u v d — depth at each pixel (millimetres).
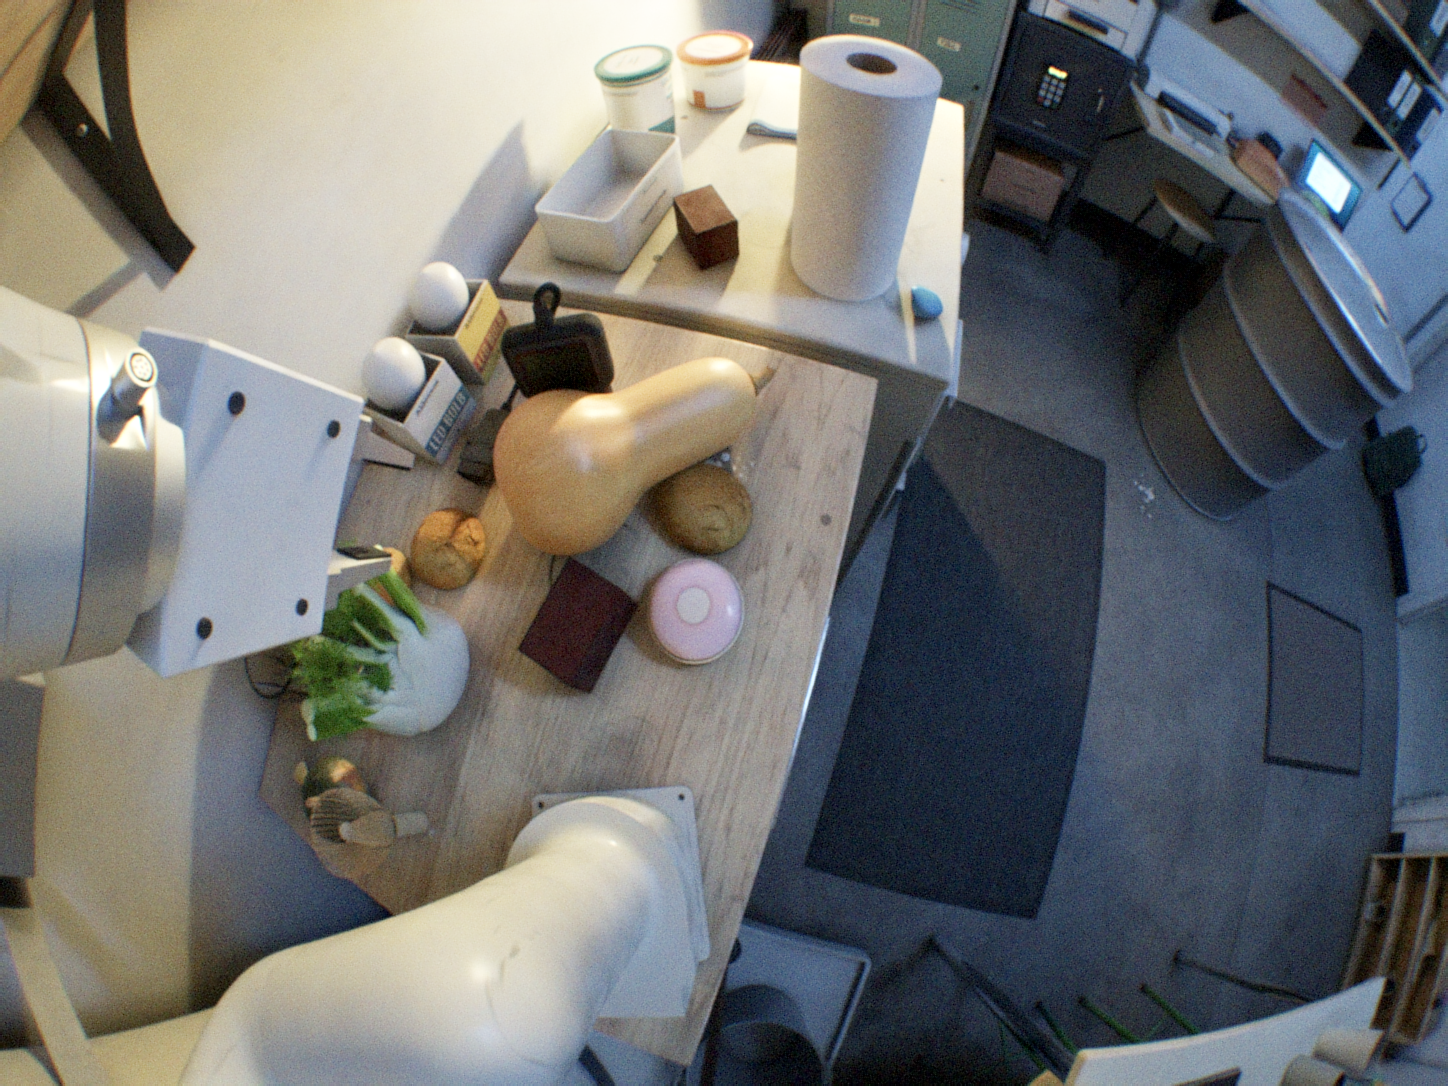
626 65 525
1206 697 1121
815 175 409
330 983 104
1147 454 1369
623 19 621
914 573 1297
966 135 1308
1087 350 1497
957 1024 937
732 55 578
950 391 584
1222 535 1266
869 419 461
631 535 439
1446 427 715
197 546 96
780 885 1095
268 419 116
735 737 386
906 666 1228
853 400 467
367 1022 95
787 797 1159
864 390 470
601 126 705
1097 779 1098
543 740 391
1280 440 882
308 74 242
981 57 1050
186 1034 141
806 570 422
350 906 535
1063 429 1407
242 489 111
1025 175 1420
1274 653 1119
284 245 302
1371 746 918
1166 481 1336
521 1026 111
